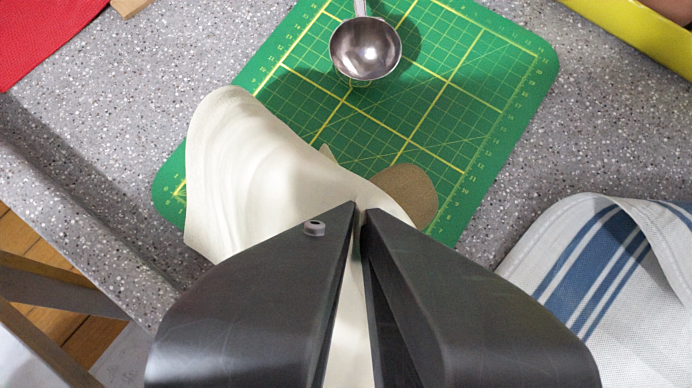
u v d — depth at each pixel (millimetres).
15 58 332
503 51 335
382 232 106
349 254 137
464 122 319
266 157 175
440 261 91
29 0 346
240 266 79
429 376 67
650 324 284
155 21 343
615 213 299
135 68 332
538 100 324
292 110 321
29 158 299
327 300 74
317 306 69
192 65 333
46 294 602
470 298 76
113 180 309
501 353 62
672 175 312
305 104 322
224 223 240
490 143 315
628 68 334
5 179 277
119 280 260
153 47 337
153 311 256
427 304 73
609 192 308
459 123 319
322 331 74
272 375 59
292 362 60
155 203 302
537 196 307
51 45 335
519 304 75
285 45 335
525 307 74
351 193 132
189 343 60
